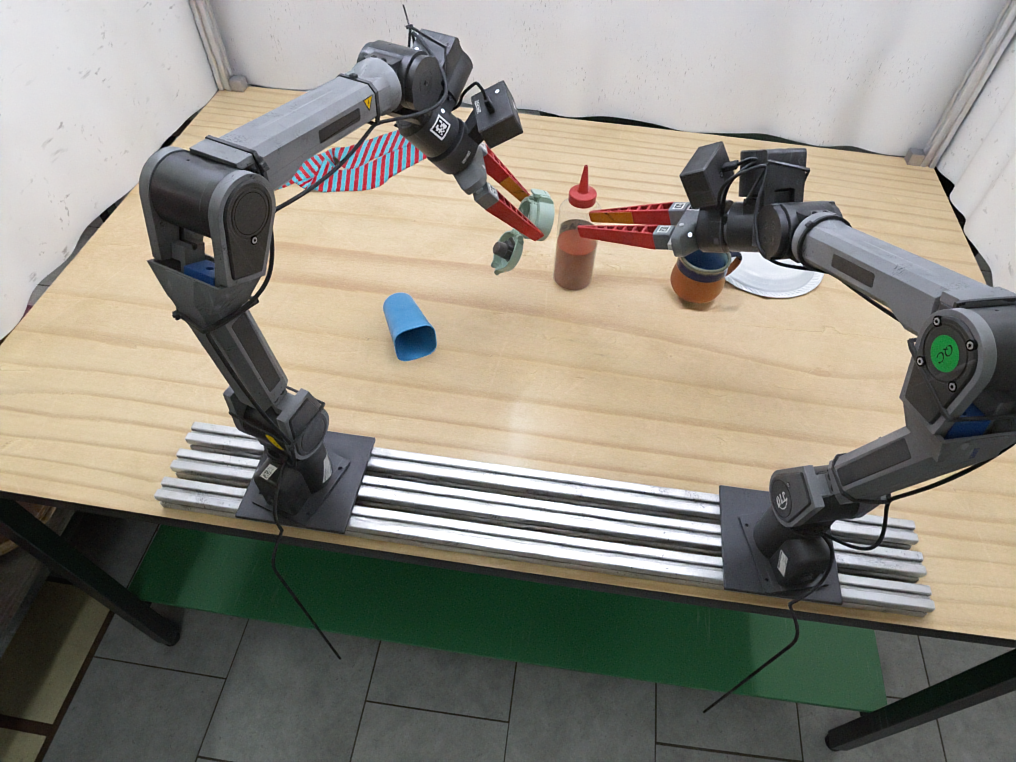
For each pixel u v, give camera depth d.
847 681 1.282
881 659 1.532
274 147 0.520
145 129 1.248
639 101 1.400
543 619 1.339
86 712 1.395
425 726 1.410
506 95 0.751
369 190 1.240
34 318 1.006
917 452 0.494
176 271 0.511
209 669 1.463
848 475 0.586
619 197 1.255
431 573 1.392
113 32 1.130
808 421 0.938
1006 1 1.141
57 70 1.020
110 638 1.495
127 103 1.184
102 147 1.135
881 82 1.292
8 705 1.395
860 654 1.316
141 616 1.341
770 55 1.281
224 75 1.423
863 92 1.308
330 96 0.584
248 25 1.362
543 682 1.476
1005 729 1.441
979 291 0.451
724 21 1.228
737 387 0.972
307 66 1.426
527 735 1.407
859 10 1.187
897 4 1.170
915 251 1.190
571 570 0.785
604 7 1.251
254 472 0.812
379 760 1.365
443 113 0.741
